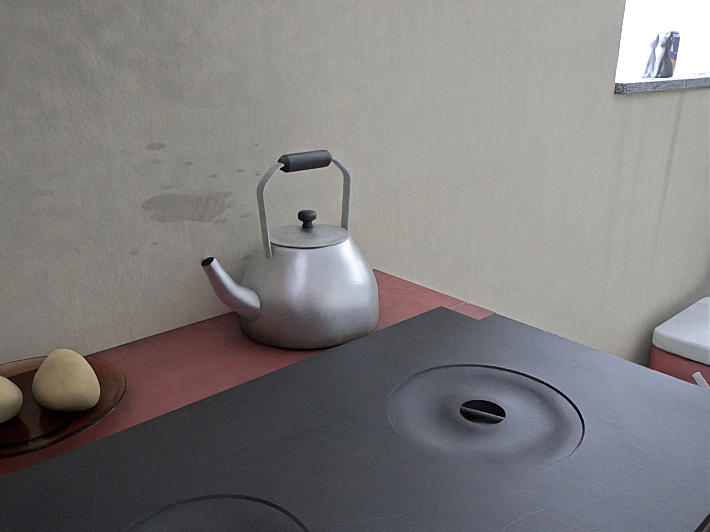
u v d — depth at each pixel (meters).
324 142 0.889
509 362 0.681
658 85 1.494
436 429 0.565
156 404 0.623
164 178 0.741
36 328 0.686
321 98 0.866
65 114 0.651
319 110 0.869
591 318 1.630
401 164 1.007
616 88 1.406
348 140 0.919
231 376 0.677
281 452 0.528
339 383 0.638
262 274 0.742
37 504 0.468
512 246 1.289
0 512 0.461
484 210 1.191
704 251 2.083
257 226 0.848
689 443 0.539
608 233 1.571
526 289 1.371
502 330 0.760
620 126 1.471
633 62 7.136
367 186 0.968
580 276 1.528
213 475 0.499
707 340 1.732
